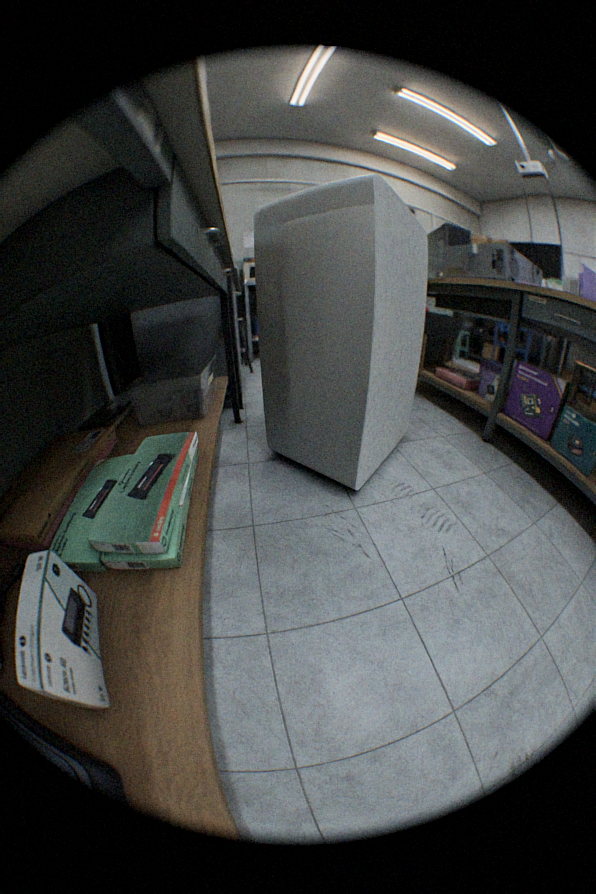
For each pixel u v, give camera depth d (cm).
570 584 29.4
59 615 12.2
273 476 82.0
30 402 44.7
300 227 42.8
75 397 70.1
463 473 78.5
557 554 39.6
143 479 35.1
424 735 15.8
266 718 23.2
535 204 84.6
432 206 195.2
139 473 36.4
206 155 11.5
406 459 88.0
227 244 49.2
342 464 68.2
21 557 21.7
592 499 38.4
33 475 34.2
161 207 13.1
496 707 14.4
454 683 23.7
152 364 111.7
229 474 83.2
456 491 70.7
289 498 72.7
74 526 28.0
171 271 27.6
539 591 33.2
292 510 68.5
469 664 26.1
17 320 15.7
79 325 57.7
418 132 73.3
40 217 7.0
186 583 25.8
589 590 23.4
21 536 21.2
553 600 28.9
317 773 12.4
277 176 163.7
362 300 43.9
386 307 47.4
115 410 69.0
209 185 18.5
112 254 14.2
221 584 48.1
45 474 34.9
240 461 89.8
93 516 30.5
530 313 55.4
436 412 126.0
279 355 66.9
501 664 22.8
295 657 34.3
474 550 50.3
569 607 24.2
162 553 26.5
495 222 175.4
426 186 170.7
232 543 58.4
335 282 45.6
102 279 19.6
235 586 47.9
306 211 39.9
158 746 7.2
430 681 25.8
